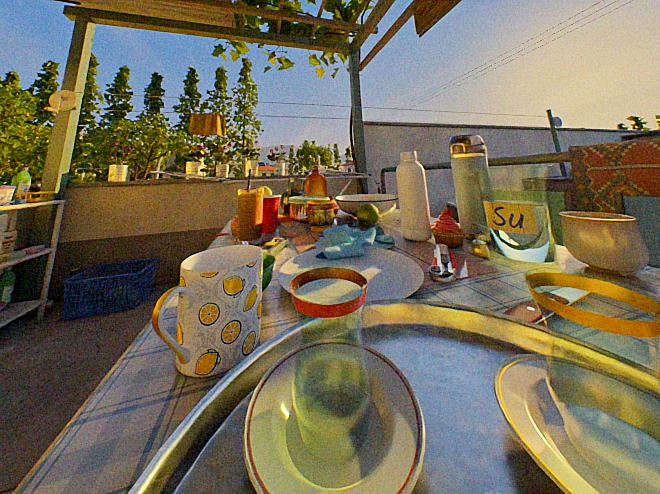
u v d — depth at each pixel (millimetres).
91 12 2119
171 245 2050
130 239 1978
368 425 140
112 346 1258
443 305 244
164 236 2049
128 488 122
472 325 228
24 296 1630
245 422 134
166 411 163
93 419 159
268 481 109
